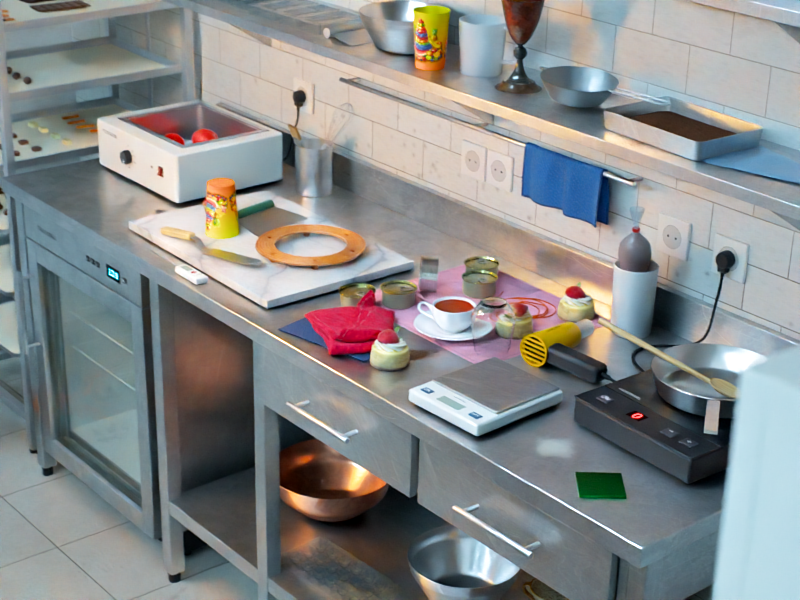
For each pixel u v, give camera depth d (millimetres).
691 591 2708
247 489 3906
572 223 3437
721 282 3103
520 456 2747
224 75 4406
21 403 4584
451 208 3716
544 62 3380
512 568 3480
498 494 2754
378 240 3708
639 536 2509
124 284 3717
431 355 3124
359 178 3978
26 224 4076
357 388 3001
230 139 3969
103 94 5003
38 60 4545
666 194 3195
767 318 3066
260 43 4224
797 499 761
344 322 3199
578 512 2577
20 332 4401
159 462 3827
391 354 3039
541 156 3376
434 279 3373
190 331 3792
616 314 3210
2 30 4050
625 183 3205
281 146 4039
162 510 3881
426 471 2910
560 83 3181
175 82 4629
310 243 3615
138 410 3828
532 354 3079
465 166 3661
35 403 4349
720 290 3110
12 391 4931
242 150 3963
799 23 2517
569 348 3058
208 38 4424
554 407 2924
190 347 3809
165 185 3912
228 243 3604
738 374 2917
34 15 4242
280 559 3549
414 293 3333
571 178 3312
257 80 4280
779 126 2927
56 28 5029
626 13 3158
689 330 3205
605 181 3268
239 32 4291
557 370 3071
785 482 765
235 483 3932
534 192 3415
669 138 2850
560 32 3319
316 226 3663
